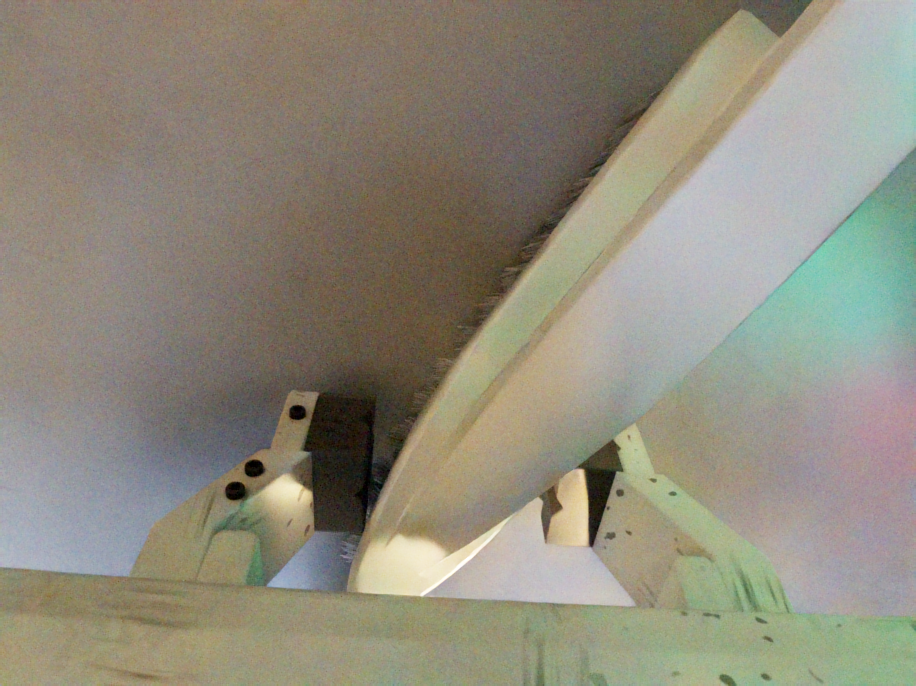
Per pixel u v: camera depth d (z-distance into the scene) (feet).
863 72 0.192
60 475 0.418
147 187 0.407
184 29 0.400
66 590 0.214
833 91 0.194
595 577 0.443
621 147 0.327
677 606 0.270
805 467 0.444
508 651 0.209
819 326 0.437
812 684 0.207
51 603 0.209
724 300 0.220
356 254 0.417
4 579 0.216
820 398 0.441
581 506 0.345
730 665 0.211
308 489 0.332
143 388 0.417
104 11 0.397
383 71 0.409
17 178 0.402
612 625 0.222
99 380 0.415
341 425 0.342
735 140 0.203
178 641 0.201
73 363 0.413
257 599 0.219
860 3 0.186
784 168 0.203
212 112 0.405
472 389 0.303
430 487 0.279
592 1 0.412
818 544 0.449
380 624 0.214
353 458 0.327
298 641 0.205
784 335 0.436
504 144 0.416
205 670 0.194
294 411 0.341
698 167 0.207
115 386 0.416
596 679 0.203
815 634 0.225
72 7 0.395
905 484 0.449
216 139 0.407
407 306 0.421
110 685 0.188
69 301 0.410
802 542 0.449
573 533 0.357
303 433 0.334
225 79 0.404
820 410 0.442
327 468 0.330
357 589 0.303
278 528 0.319
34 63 0.397
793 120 0.198
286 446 0.324
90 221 0.406
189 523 0.272
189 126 0.405
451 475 0.273
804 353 0.438
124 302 0.412
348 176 0.413
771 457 0.442
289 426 0.337
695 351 0.229
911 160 0.431
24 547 0.421
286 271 0.415
